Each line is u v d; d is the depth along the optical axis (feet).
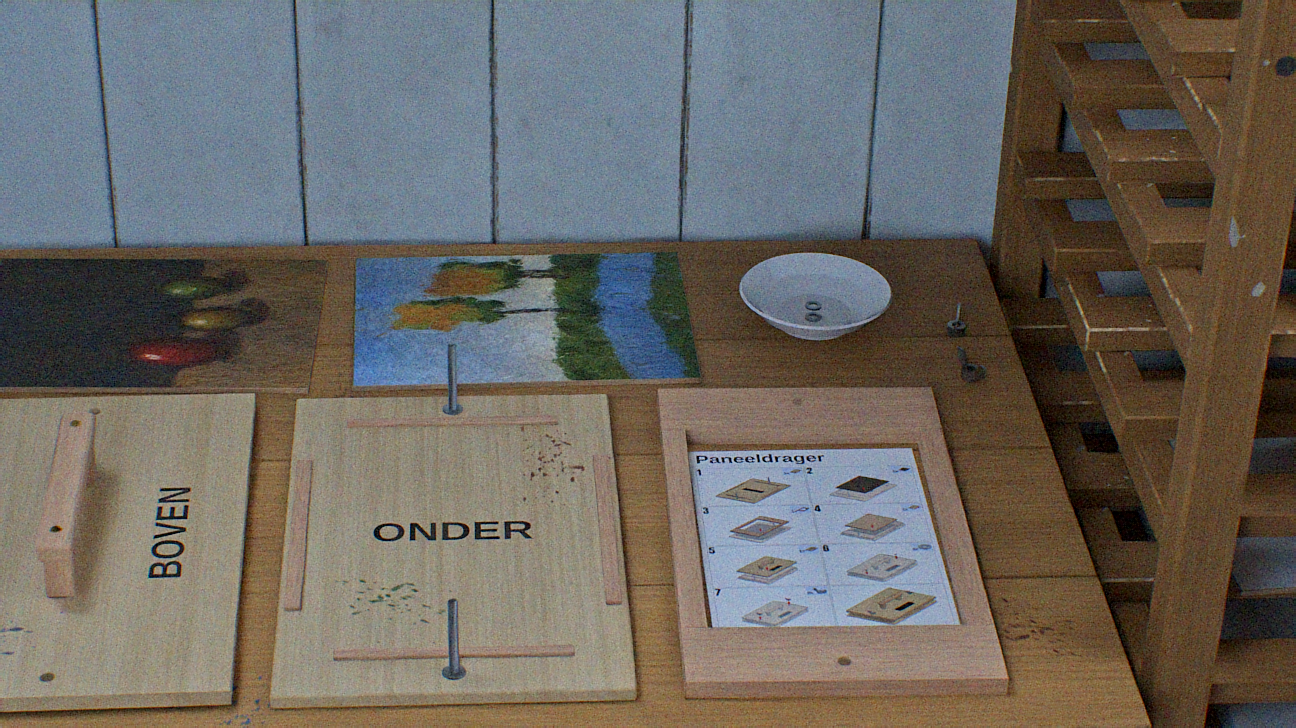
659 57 6.331
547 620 5.120
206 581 5.184
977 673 4.999
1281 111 4.464
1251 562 5.604
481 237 6.554
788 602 5.242
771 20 6.300
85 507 5.392
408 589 5.195
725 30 6.305
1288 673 5.299
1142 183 5.475
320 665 4.981
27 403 5.726
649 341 6.074
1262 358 4.723
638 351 6.034
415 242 6.549
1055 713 4.964
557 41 6.291
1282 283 6.784
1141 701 5.002
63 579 5.104
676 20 6.283
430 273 6.321
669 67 6.346
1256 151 4.501
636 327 6.127
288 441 5.701
